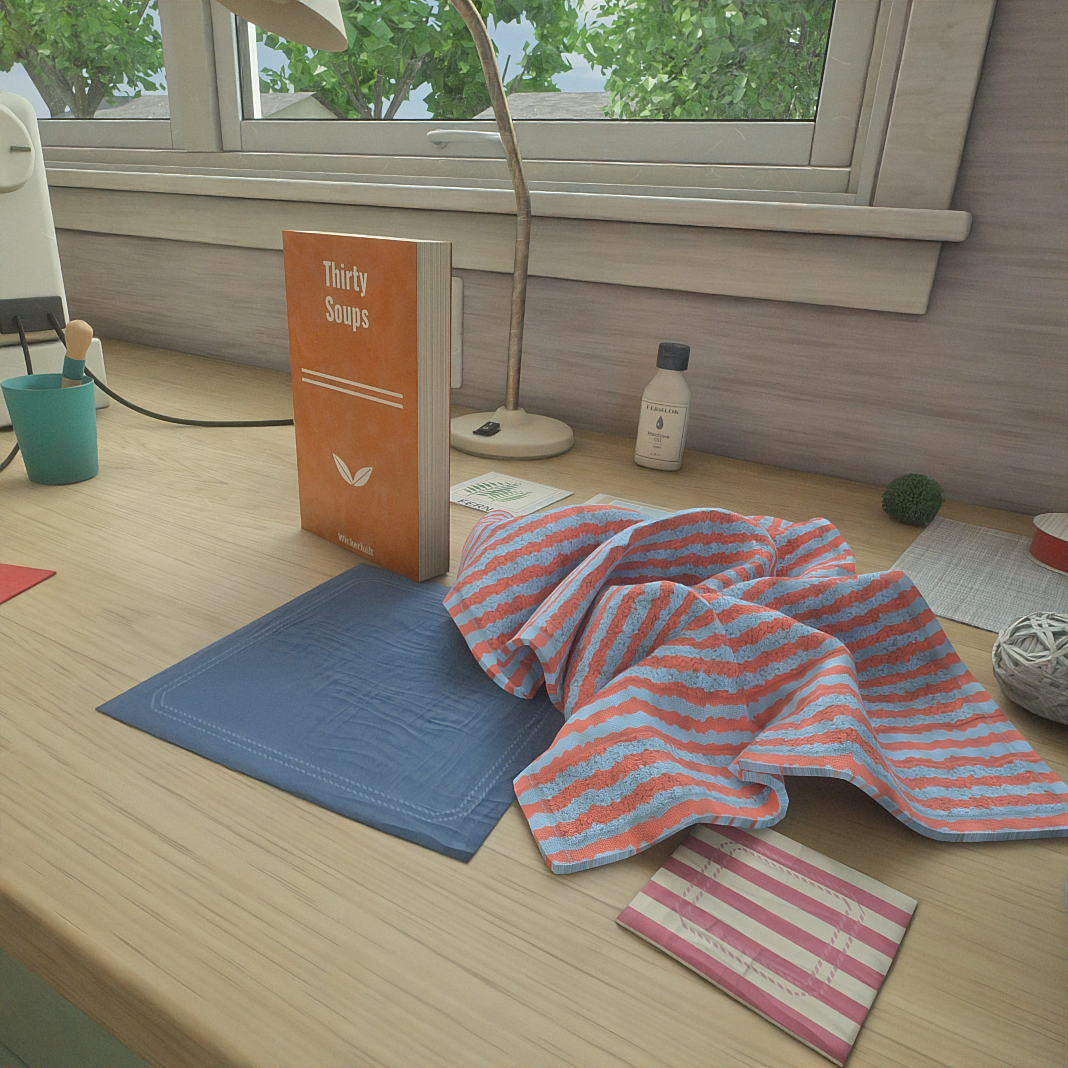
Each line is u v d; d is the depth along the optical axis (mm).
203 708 366
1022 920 279
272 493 635
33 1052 374
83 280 1225
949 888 291
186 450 727
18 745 337
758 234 716
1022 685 384
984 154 628
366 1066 220
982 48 597
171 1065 241
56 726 350
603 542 460
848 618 406
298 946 254
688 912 272
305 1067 219
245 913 264
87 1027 329
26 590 464
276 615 450
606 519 458
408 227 894
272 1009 234
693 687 348
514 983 246
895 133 645
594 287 821
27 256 726
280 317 1048
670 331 796
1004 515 679
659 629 369
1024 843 314
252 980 242
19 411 599
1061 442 661
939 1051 233
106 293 1207
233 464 697
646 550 430
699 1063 226
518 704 382
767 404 770
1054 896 290
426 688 390
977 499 705
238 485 648
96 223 1151
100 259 1191
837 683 338
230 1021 230
